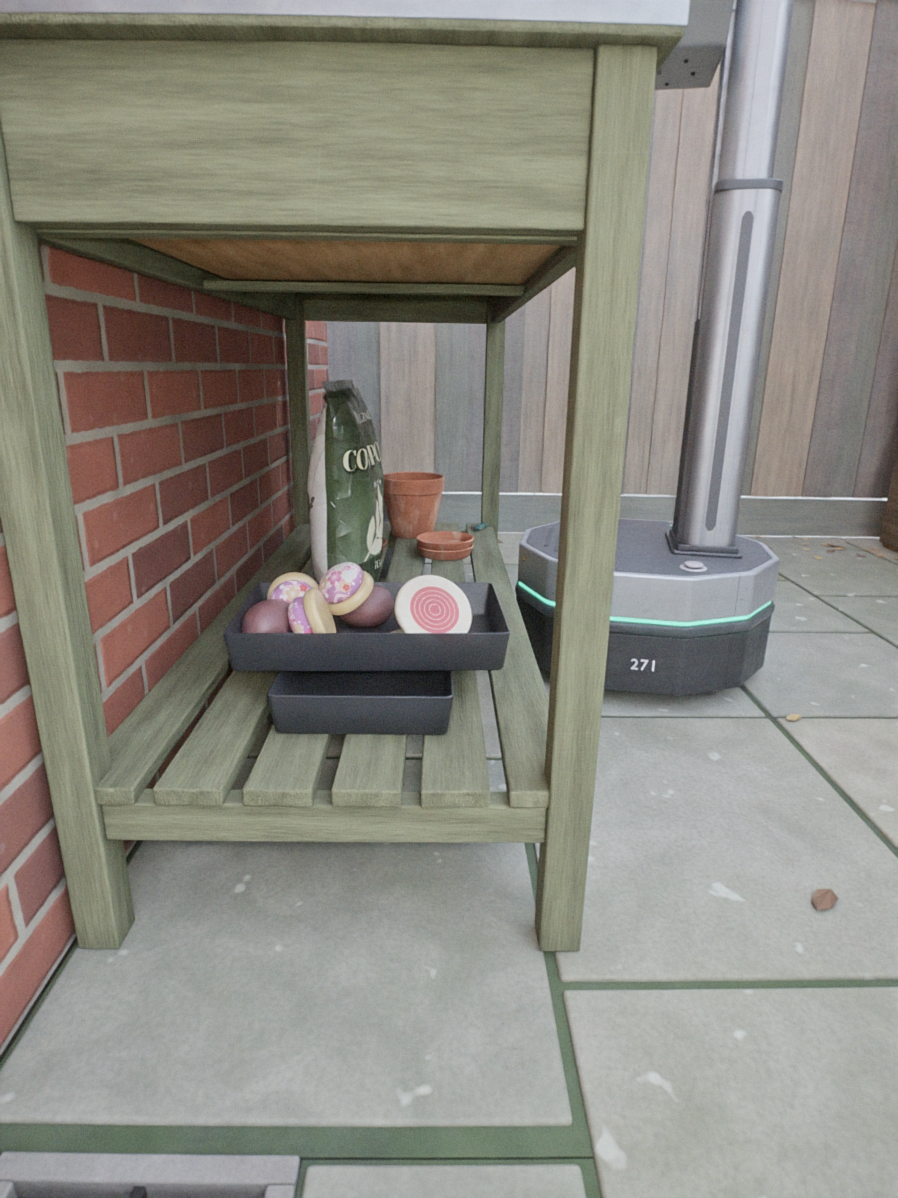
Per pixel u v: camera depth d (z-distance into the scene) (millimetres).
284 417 1813
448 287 1057
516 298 1172
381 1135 587
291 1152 572
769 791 1076
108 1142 575
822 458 2667
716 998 716
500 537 2668
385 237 610
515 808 724
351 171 549
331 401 1129
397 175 550
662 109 2322
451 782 727
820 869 906
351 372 2551
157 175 548
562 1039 675
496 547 1684
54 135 538
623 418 601
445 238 611
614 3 498
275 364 1706
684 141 2344
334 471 1168
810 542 2673
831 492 2716
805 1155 569
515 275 965
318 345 2302
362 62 527
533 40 518
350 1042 664
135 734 810
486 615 1046
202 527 1194
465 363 2547
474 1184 547
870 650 1634
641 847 945
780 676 1486
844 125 2342
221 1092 614
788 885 877
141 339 938
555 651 687
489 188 554
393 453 2639
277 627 896
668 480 2685
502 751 796
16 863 668
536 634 1424
